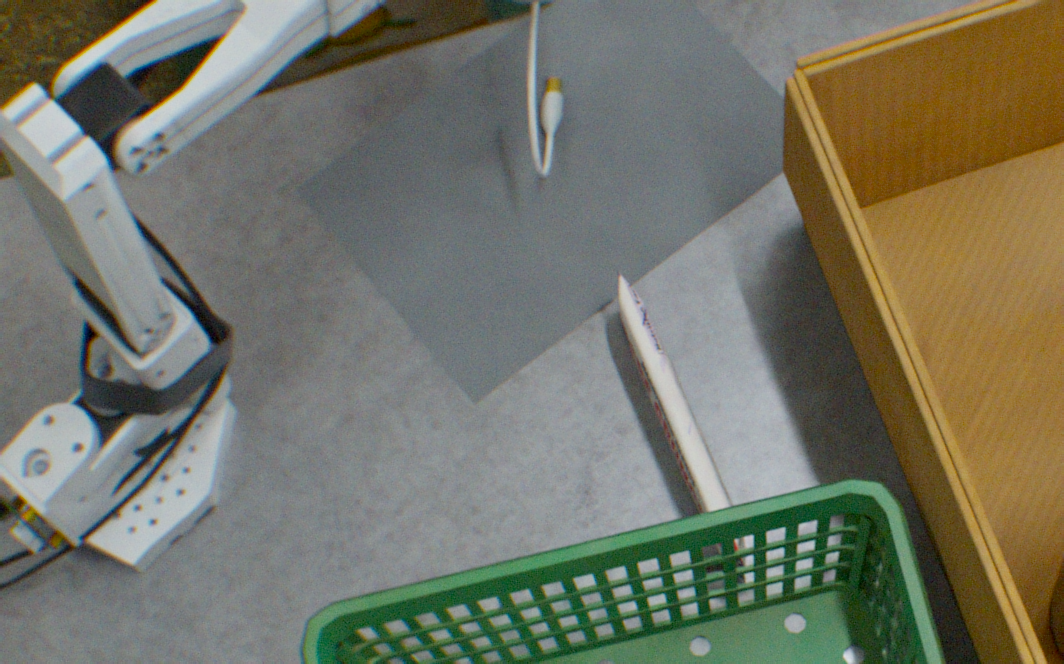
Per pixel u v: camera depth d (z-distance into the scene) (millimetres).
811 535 955
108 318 913
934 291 1058
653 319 1059
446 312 1060
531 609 1014
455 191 1081
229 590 1016
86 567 1020
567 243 1072
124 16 2004
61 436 962
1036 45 981
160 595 1016
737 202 1078
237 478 1034
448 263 1068
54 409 966
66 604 1014
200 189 1083
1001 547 1017
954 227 1068
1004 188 1075
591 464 1036
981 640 916
